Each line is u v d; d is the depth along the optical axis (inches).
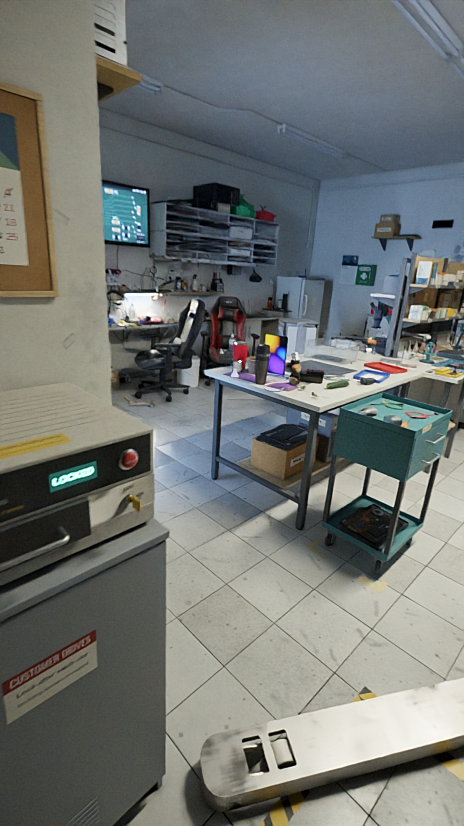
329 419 106.74
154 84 136.94
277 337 100.59
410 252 237.55
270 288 264.91
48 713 30.29
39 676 28.74
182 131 187.59
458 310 169.97
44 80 34.62
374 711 51.97
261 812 44.29
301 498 90.68
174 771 47.45
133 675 35.93
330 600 73.74
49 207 37.20
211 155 206.16
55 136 36.34
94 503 29.83
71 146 37.46
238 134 187.35
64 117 36.42
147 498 33.35
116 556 30.56
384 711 52.04
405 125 164.80
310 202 268.93
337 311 279.36
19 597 26.31
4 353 38.36
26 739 29.52
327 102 147.00
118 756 37.65
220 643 63.97
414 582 79.17
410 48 109.60
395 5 87.96
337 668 61.03
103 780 37.08
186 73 131.01
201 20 102.43
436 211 223.61
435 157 205.34
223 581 76.79
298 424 114.43
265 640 64.93
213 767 45.19
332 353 139.28
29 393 38.00
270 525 94.39
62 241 39.20
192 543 86.74
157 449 129.97
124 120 171.77
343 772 46.42
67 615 28.99
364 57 115.41
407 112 151.82
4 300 37.12
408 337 145.45
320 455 111.12
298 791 45.56
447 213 219.96
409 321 131.19
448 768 49.23
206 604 71.22
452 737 49.52
